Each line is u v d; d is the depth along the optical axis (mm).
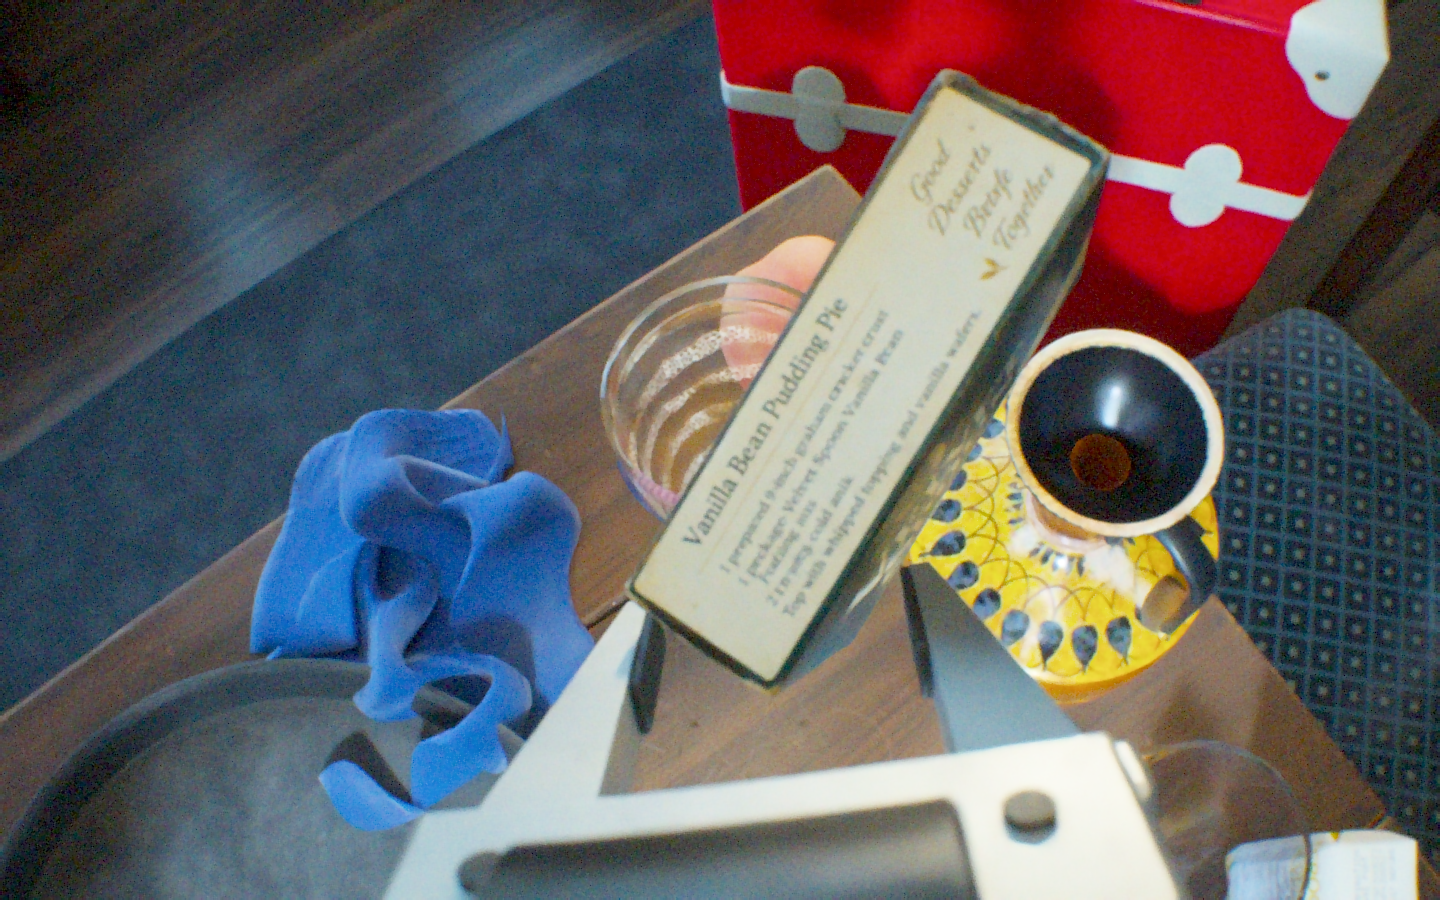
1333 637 714
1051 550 326
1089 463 320
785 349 191
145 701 472
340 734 481
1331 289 825
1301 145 682
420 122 1577
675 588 193
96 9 1771
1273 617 723
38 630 1322
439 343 1427
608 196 1492
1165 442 289
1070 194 181
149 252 1538
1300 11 603
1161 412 290
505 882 90
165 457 1400
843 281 190
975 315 184
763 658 188
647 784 469
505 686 461
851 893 83
